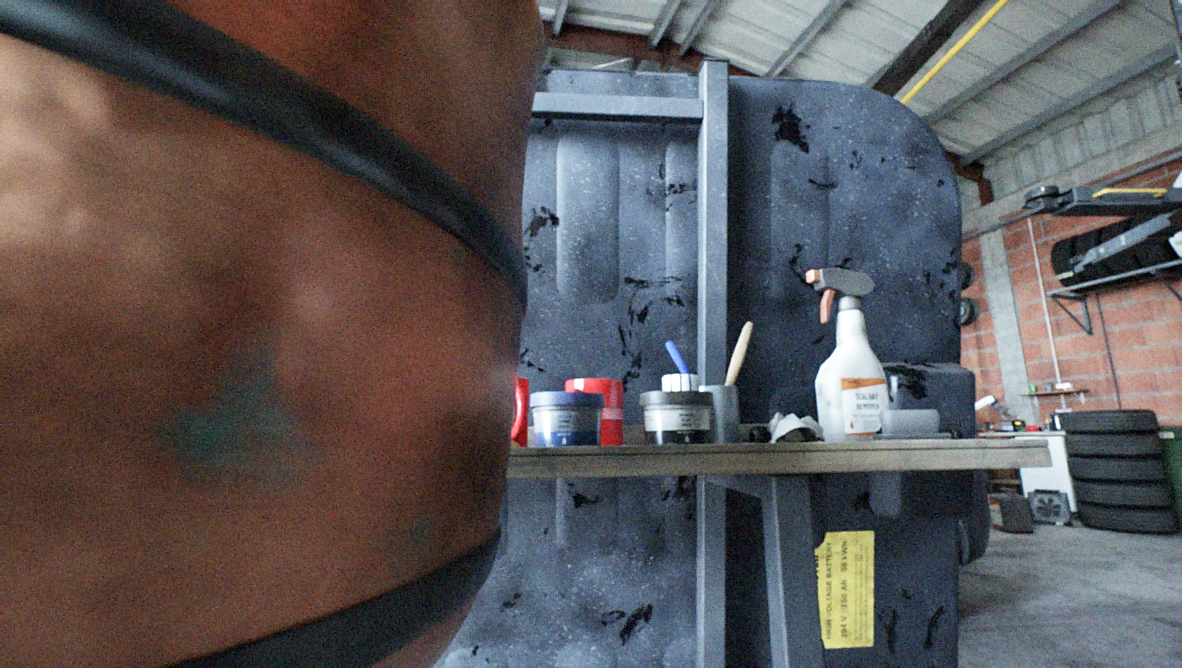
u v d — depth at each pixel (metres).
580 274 0.834
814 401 0.870
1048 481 5.729
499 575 0.830
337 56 0.143
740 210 0.860
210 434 0.111
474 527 0.211
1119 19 4.892
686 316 0.853
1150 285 5.434
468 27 0.214
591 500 0.838
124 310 0.101
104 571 0.097
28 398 0.090
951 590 0.900
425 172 0.167
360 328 0.143
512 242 0.239
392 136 0.155
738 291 0.861
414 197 0.162
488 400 0.216
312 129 0.132
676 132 0.849
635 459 0.495
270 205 0.123
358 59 0.150
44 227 0.093
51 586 0.092
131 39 0.103
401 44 0.167
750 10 5.233
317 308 0.132
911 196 0.887
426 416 0.169
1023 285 6.628
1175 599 2.701
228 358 0.114
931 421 0.584
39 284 0.092
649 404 0.558
